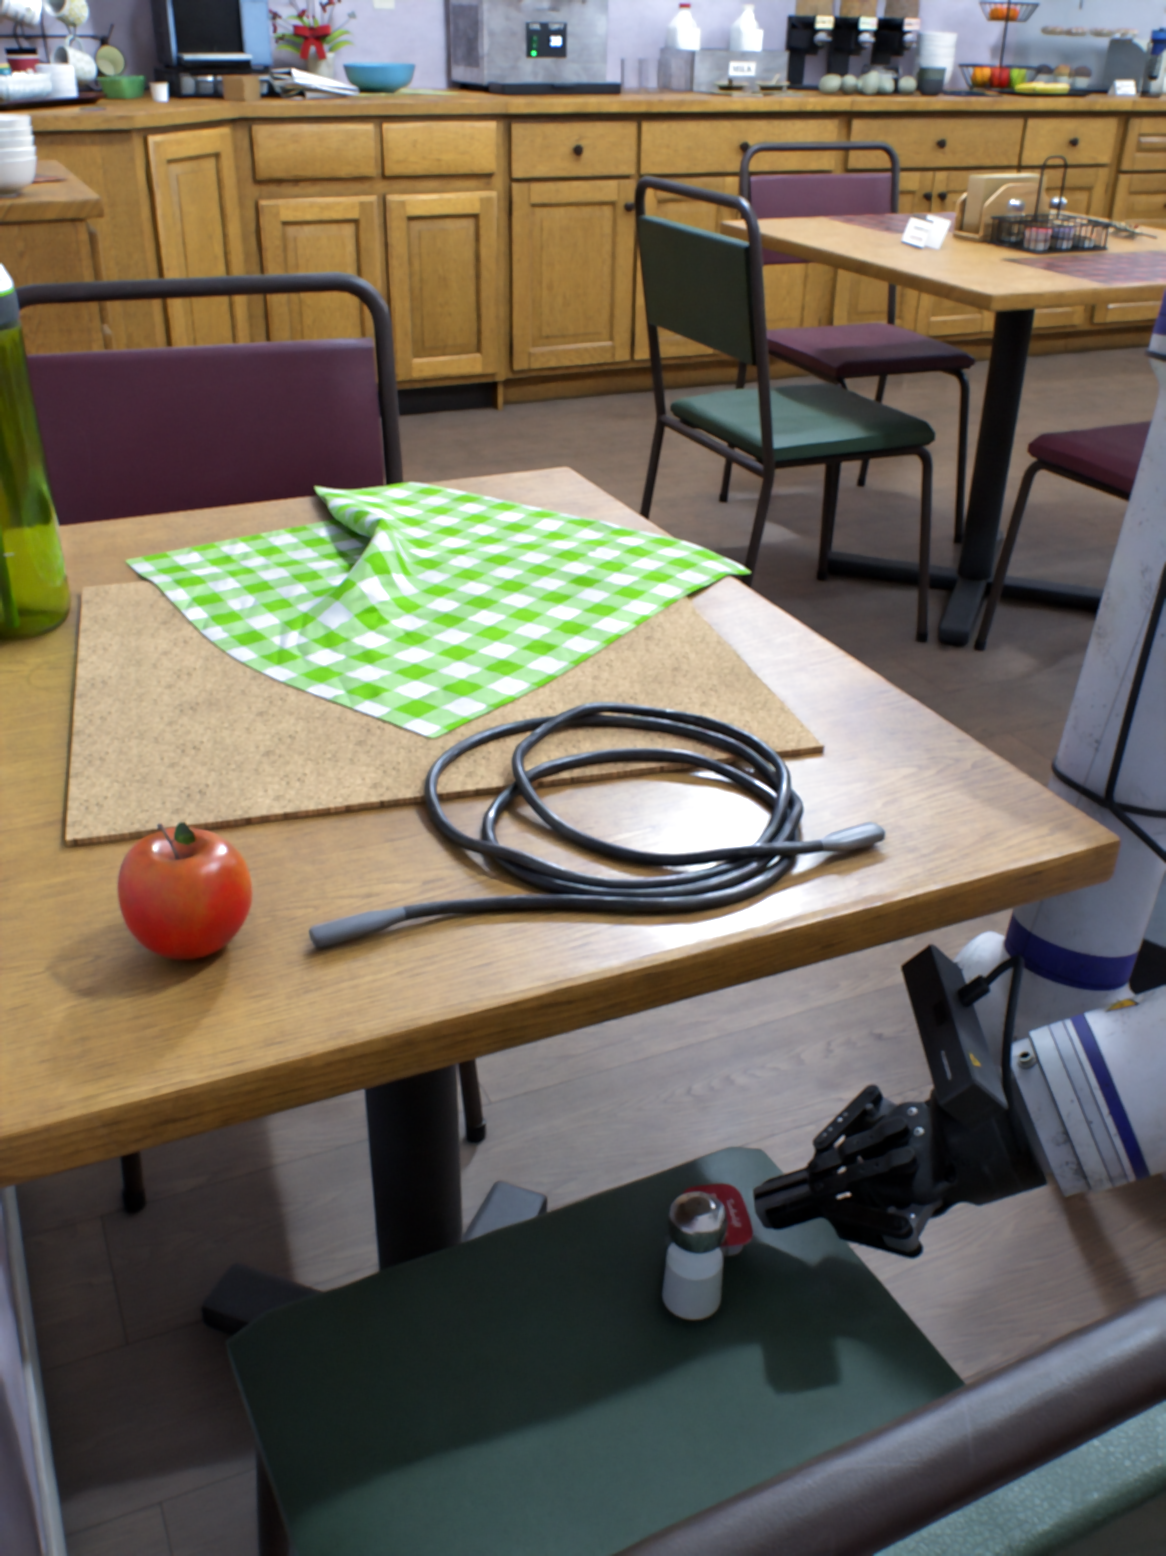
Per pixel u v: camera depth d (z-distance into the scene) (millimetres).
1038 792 808
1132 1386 317
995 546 3082
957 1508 300
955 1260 1460
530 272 4306
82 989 633
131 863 630
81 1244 1457
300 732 849
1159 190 5156
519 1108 1652
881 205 3443
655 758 822
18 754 828
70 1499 1206
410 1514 719
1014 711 2615
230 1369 1327
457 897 703
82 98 3547
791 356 3299
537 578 1079
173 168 3550
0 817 764
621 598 1046
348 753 826
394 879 717
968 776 824
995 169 4846
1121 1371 317
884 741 862
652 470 2905
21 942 663
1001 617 3021
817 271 4716
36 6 3706
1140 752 861
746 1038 1771
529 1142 1603
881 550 3382
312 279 1575
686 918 691
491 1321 832
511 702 890
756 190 3317
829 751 849
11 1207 1406
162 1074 584
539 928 681
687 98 4233
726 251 2376
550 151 4157
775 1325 828
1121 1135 779
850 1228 843
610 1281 860
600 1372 802
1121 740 848
